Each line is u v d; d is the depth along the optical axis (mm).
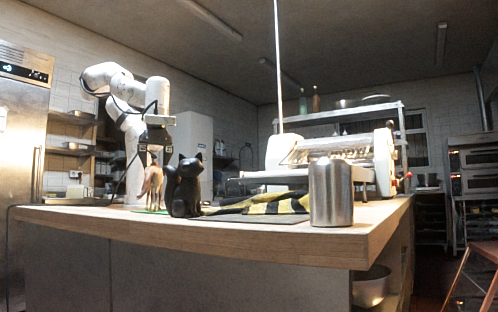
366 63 4119
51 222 781
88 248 702
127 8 2718
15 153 1769
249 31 3280
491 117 4015
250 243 438
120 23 2971
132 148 1066
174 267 541
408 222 2021
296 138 1742
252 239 437
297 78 4732
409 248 1995
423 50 3634
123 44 3432
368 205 955
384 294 1000
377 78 4684
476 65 3956
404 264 1628
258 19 3036
